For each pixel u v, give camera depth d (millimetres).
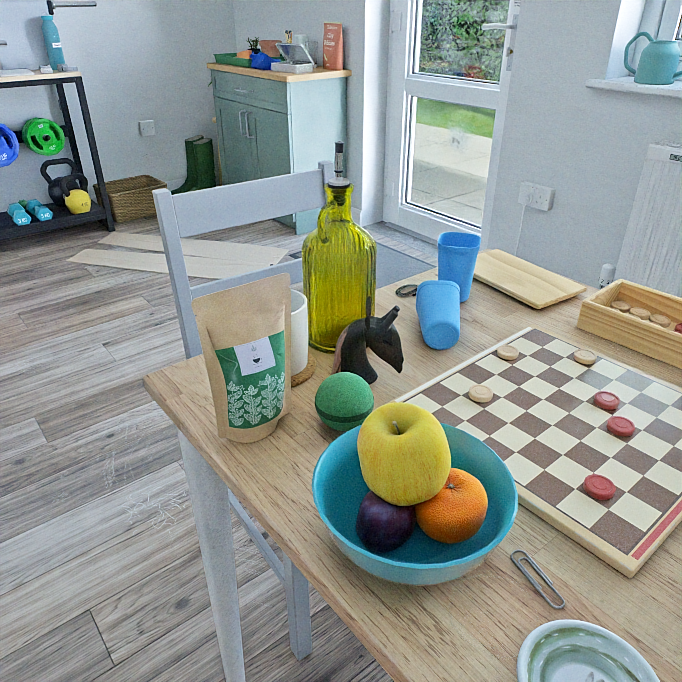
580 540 510
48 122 3107
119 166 3626
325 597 488
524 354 766
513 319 871
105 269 2848
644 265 1989
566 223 2316
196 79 3707
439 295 813
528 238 2481
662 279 1956
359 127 3099
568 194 2268
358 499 544
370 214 3363
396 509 468
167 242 1066
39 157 3326
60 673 1149
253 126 3188
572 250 2334
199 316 549
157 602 1282
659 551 507
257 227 3355
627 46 1955
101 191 3178
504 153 2438
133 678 1140
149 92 3559
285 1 3244
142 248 3072
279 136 3029
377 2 2818
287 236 3228
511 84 2308
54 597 1294
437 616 455
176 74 3617
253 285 574
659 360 772
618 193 2111
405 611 459
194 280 2734
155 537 1437
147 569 1356
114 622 1242
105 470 1640
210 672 1149
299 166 3062
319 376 743
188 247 3079
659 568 492
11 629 1229
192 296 1133
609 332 812
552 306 906
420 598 469
